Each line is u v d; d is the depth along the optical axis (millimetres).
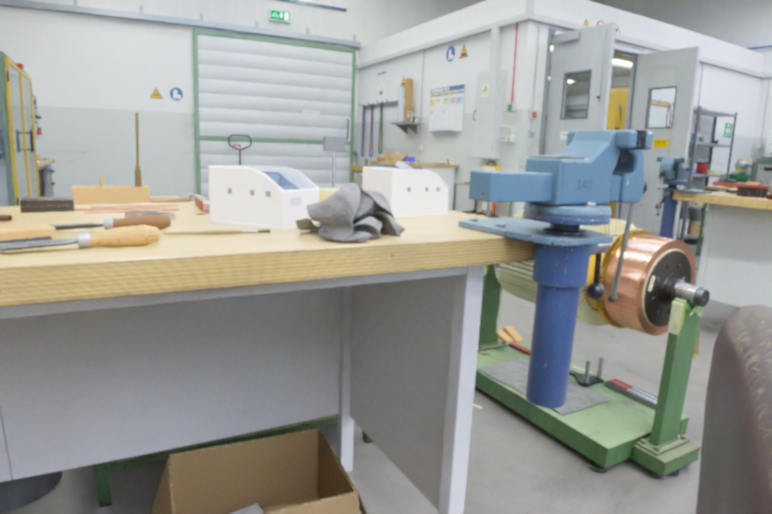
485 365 2193
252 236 813
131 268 622
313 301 1447
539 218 849
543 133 5303
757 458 166
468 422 1027
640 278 1531
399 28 8493
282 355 1435
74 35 6368
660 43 5925
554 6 5058
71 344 1171
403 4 8440
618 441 1620
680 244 1599
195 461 1301
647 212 5816
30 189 3734
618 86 9217
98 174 6829
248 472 1369
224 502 1357
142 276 630
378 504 1449
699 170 6456
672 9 8229
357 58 8253
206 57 7124
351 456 1587
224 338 1346
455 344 997
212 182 939
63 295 592
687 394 2200
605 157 850
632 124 5903
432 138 6566
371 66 7903
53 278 583
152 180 7172
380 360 1342
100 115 6700
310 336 1465
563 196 820
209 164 7438
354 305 1464
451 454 1033
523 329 3012
